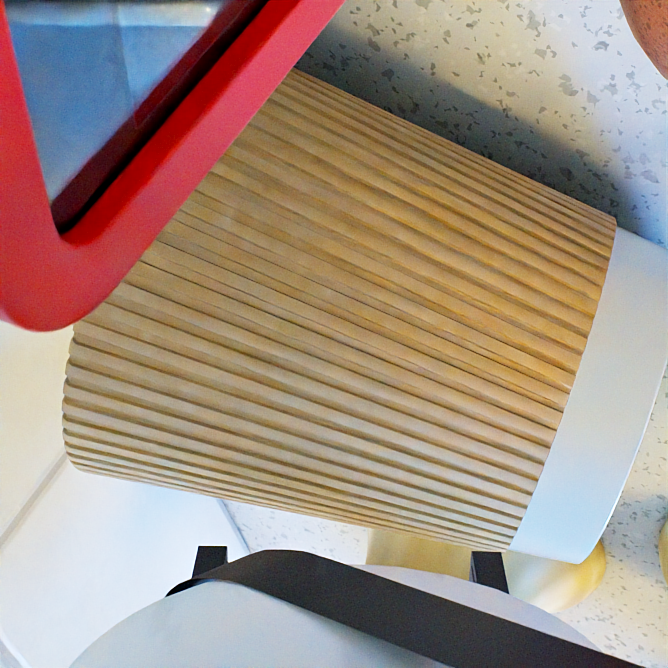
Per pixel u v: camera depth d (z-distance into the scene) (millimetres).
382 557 394
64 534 413
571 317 259
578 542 274
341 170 265
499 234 266
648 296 267
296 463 270
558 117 293
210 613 146
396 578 151
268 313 256
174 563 463
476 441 260
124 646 147
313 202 260
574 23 274
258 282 256
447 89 302
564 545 276
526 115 297
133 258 114
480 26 285
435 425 260
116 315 256
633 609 417
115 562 436
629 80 278
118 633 152
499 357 258
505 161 309
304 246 257
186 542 468
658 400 344
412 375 257
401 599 141
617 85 280
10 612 396
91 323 257
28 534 400
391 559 390
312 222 259
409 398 258
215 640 141
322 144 268
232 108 122
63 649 418
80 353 259
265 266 255
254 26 125
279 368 258
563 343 259
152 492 449
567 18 274
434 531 282
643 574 402
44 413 401
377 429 261
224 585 153
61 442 408
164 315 257
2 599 393
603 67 279
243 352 258
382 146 273
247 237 255
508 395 257
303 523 471
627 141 290
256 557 161
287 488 277
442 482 266
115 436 271
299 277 255
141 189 111
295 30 129
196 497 470
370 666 134
